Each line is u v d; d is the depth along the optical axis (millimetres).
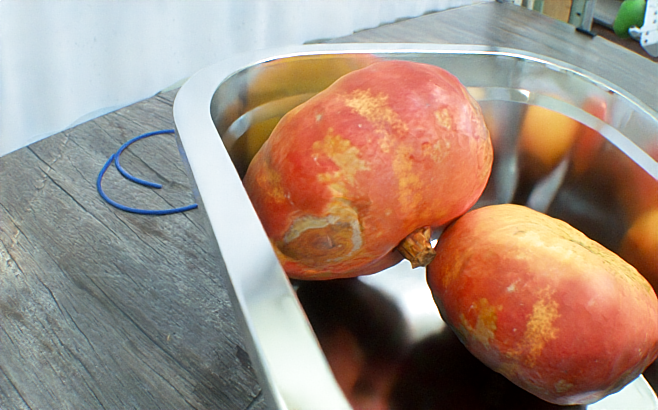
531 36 1095
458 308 290
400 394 346
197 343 386
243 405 344
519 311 260
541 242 274
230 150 347
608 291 242
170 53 718
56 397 341
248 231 214
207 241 478
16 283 428
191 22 722
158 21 670
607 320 236
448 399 340
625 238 378
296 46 390
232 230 215
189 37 735
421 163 276
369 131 274
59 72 602
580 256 261
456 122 278
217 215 222
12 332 386
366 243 304
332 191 279
